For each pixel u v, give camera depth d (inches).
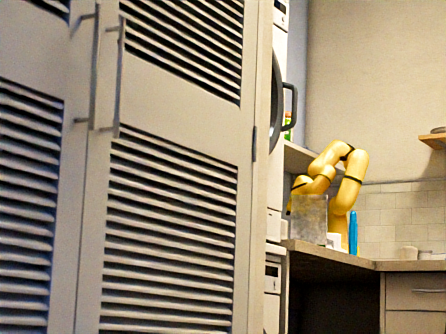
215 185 85.44
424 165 166.74
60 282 66.34
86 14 69.86
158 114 78.01
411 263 139.27
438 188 164.39
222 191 94.21
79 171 68.80
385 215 168.59
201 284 82.47
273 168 119.34
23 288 63.37
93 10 71.40
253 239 90.74
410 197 166.74
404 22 173.65
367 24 177.53
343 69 178.49
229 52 96.73
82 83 69.72
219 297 85.24
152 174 77.43
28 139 64.56
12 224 62.84
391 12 175.38
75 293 67.65
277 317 117.90
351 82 177.12
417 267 138.69
